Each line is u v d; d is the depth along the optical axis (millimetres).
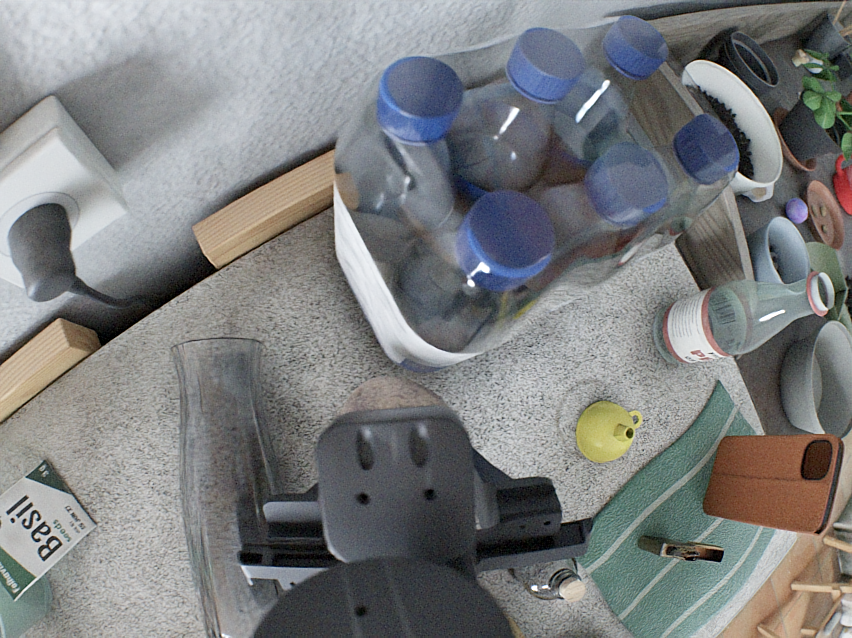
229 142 280
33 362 279
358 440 139
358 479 137
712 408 395
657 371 395
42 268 159
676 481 378
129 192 251
